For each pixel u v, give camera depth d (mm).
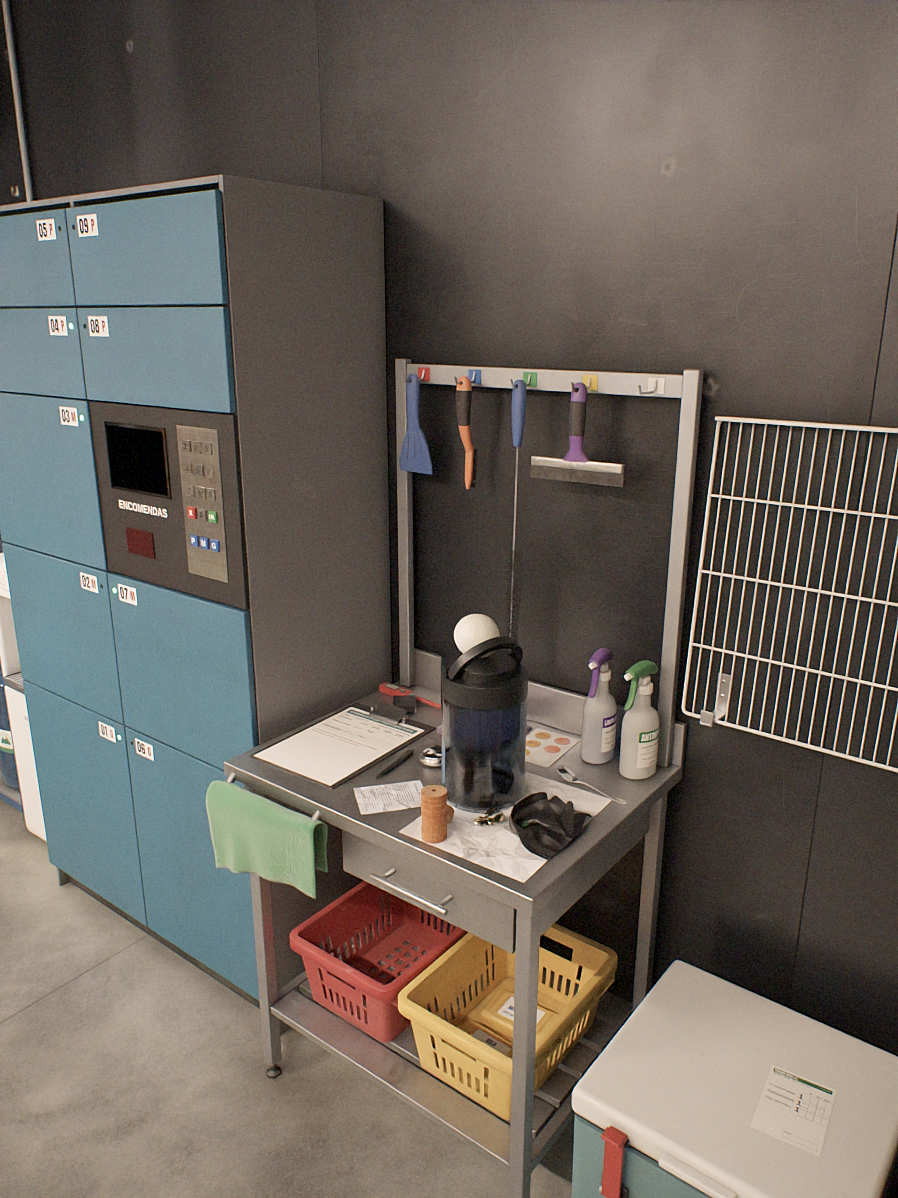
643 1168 1448
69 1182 1809
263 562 1859
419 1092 1777
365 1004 2004
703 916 1875
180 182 1685
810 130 1414
